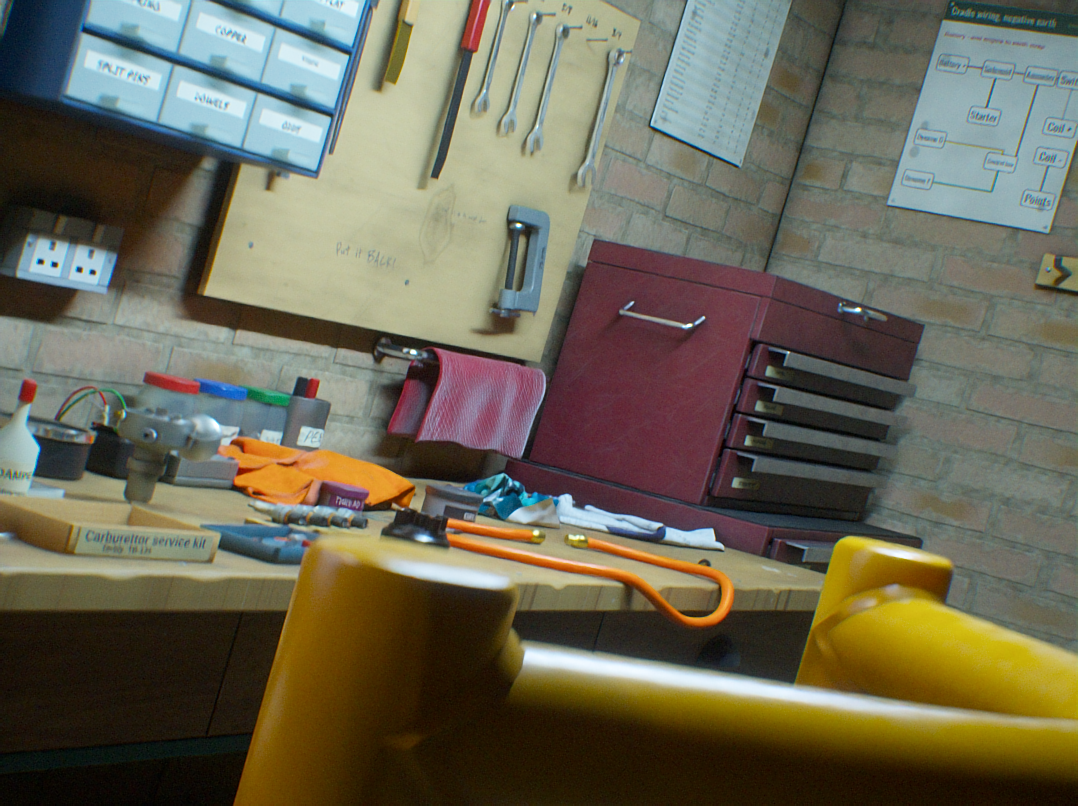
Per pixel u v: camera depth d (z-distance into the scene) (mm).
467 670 765
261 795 768
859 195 3890
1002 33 3782
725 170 3722
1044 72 3738
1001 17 3786
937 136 3821
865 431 3616
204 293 2597
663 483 3213
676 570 2618
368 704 753
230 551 1874
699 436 3193
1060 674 1201
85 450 2128
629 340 3265
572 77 3161
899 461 3801
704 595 2523
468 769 767
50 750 1677
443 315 3046
